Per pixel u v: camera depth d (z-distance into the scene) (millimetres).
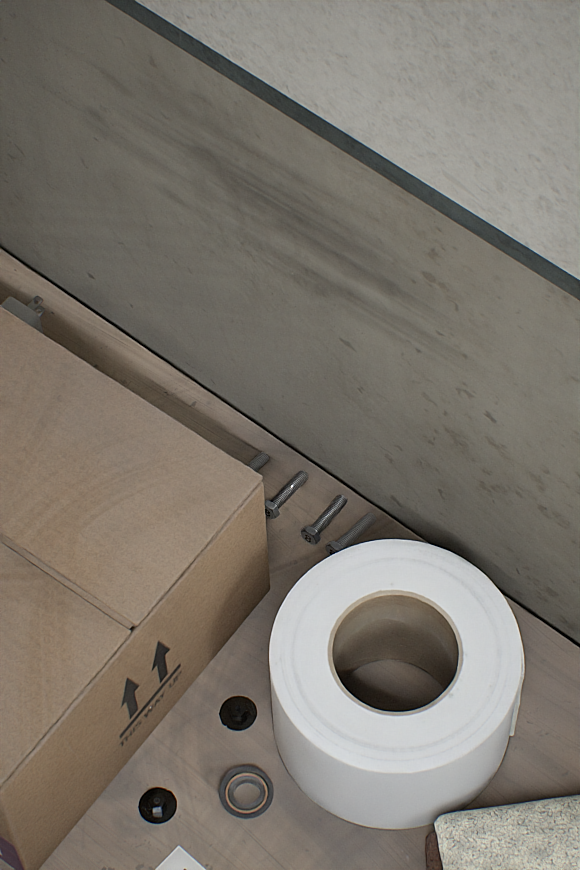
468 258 1206
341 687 1331
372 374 1391
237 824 1401
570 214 1106
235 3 1170
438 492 1457
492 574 1497
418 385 1360
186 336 1543
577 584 1420
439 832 1363
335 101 1176
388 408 1413
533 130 1073
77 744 1318
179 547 1317
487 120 1093
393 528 1501
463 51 1063
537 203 1119
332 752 1312
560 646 1457
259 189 1308
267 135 1253
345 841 1395
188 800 1409
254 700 1441
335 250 1301
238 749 1425
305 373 1457
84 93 1367
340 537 1498
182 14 1215
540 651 1456
